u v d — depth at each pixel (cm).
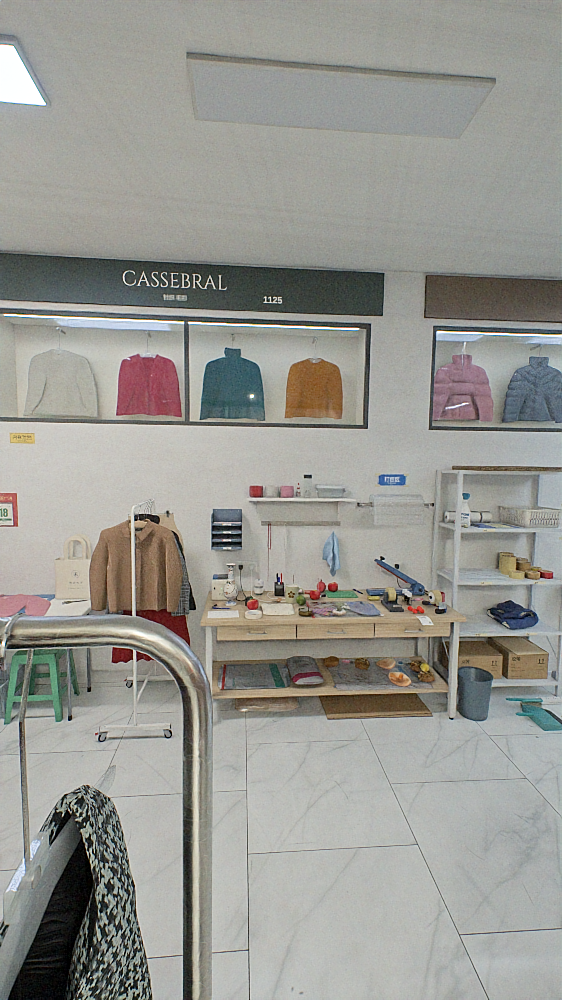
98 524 353.8
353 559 373.2
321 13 154.5
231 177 241.7
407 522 354.4
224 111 193.9
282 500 343.7
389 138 211.9
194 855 28.2
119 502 353.6
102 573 291.2
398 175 238.5
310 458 362.6
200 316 346.5
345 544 371.5
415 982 159.0
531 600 384.1
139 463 352.1
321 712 325.5
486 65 173.7
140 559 292.7
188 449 354.2
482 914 182.8
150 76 180.2
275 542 366.6
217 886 192.6
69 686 309.8
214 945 169.7
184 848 28.5
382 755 278.9
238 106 191.1
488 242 308.9
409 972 161.9
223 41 165.0
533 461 378.1
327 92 183.5
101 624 26.6
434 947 170.2
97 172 239.7
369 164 230.1
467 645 369.9
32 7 154.5
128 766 266.2
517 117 199.1
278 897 188.1
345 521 369.7
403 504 352.8
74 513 351.6
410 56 170.1
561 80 180.4
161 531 292.3
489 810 236.7
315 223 286.4
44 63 175.6
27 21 159.4
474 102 188.0
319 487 347.4
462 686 320.6
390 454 367.6
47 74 180.4
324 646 378.0
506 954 168.5
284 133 209.4
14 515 347.8
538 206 266.2
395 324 358.4
